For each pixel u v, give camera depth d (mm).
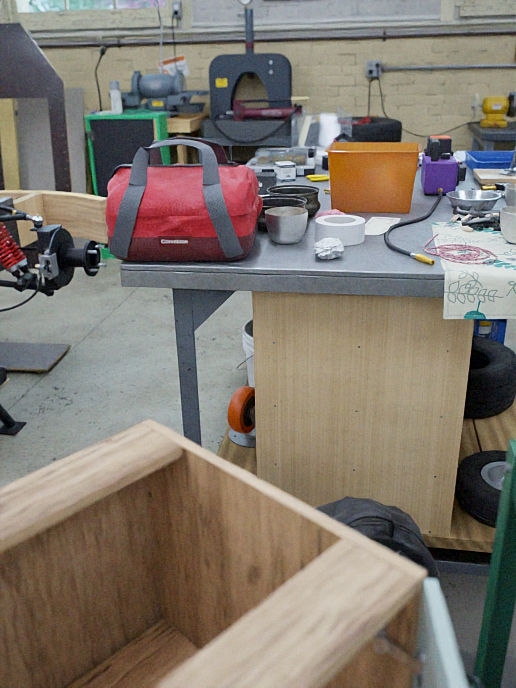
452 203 1879
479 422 2221
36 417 2605
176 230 1391
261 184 2116
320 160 2672
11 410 2663
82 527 901
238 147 4956
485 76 4483
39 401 2728
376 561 662
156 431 905
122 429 2505
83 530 904
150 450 860
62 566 894
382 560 664
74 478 806
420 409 1571
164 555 999
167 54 4781
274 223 1529
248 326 2375
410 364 1530
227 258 1420
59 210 2894
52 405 2693
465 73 4497
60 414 2623
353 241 1540
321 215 1694
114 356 3126
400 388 1558
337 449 1654
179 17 4608
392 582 636
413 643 674
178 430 2489
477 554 1838
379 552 674
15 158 4590
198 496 878
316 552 737
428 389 1547
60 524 872
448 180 2024
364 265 1394
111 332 3404
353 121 4458
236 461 2039
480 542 1686
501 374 2193
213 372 2943
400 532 1212
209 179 1384
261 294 1525
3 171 4325
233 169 1443
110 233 1426
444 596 1699
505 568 897
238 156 4982
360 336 1524
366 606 609
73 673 962
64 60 4923
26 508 754
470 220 1667
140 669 977
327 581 639
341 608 607
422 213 1834
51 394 2783
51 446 2406
